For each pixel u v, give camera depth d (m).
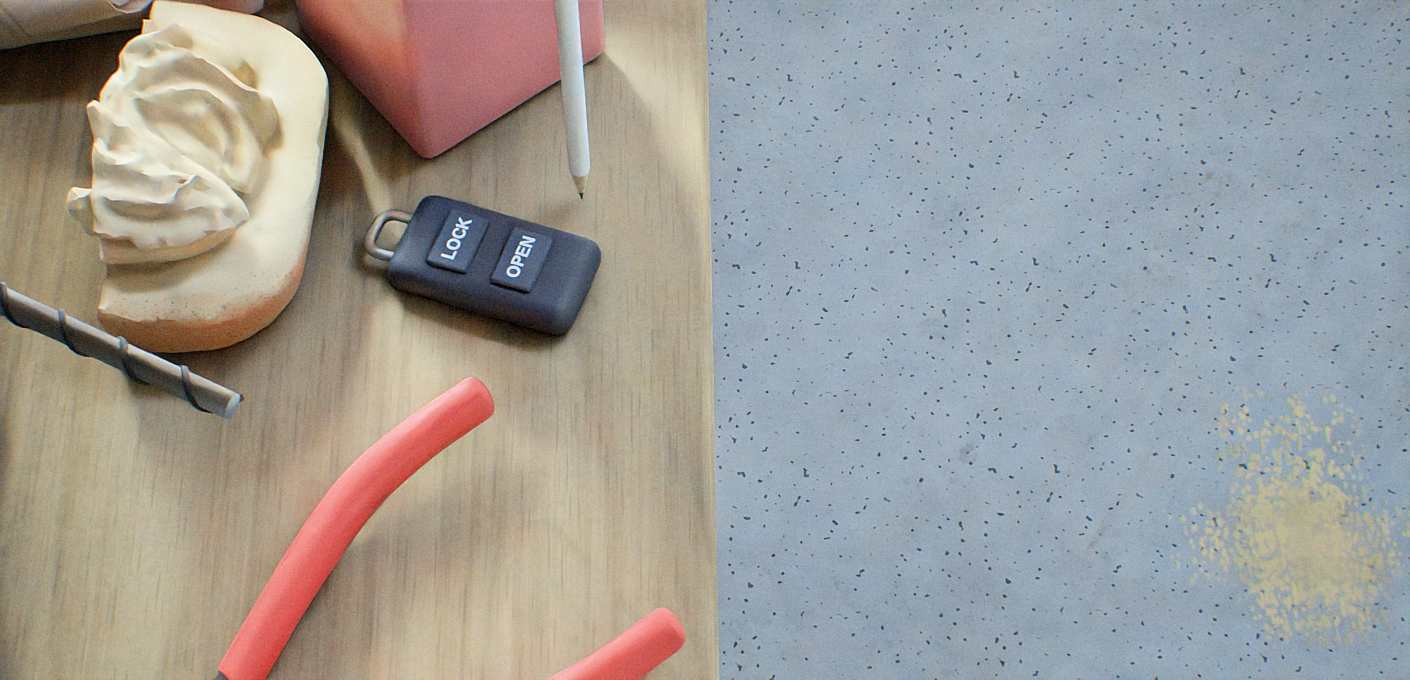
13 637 0.752
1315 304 1.893
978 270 1.911
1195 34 2.035
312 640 0.752
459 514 0.774
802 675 1.730
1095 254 1.919
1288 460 1.820
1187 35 2.034
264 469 0.783
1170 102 1.997
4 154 0.850
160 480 0.781
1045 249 1.921
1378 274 1.908
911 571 1.773
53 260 0.826
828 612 1.756
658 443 0.788
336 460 0.785
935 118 1.989
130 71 0.800
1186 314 1.889
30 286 0.821
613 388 0.799
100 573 0.764
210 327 0.787
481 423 0.778
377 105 0.852
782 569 1.774
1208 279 1.906
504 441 0.788
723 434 1.834
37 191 0.841
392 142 0.852
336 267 0.824
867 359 1.868
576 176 0.823
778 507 1.801
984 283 1.905
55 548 0.769
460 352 0.806
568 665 0.747
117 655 0.749
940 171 1.961
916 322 1.886
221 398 0.512
